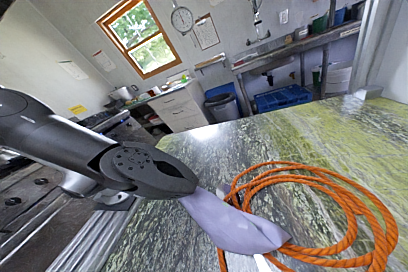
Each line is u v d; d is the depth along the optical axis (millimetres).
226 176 348
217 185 334
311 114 440
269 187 282
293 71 1730
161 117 1852
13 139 141
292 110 501
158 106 1721
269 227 184
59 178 832
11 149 267
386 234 170
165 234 277
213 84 1992
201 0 1368
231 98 1527
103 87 2082
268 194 270
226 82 1946
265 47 1549
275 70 1749
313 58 1602
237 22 1455
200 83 2007
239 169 352
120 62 1934
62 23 1674
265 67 1297
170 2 1409
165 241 265
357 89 416
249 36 1529
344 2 1256
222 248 203
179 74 1934
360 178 237
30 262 657
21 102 148
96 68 2047
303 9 1322
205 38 1581
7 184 644
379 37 333
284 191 264
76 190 292
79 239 310
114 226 306
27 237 641
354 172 248
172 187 175
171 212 316
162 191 170
